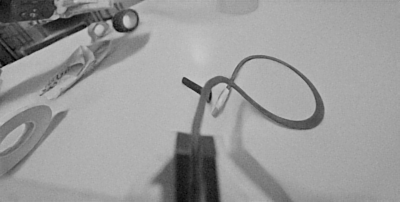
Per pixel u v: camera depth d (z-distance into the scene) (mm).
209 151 53
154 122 144
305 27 231
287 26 247
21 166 137
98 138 143
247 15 335
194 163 54
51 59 397
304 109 121
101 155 128
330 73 145
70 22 2247
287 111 122
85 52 298
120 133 142
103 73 257
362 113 108
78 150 137
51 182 118
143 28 447
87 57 282
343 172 84
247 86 156
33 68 368
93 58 279
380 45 161
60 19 2125
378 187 77
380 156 86
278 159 96
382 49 156
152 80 205
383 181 78
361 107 112
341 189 79
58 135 159
